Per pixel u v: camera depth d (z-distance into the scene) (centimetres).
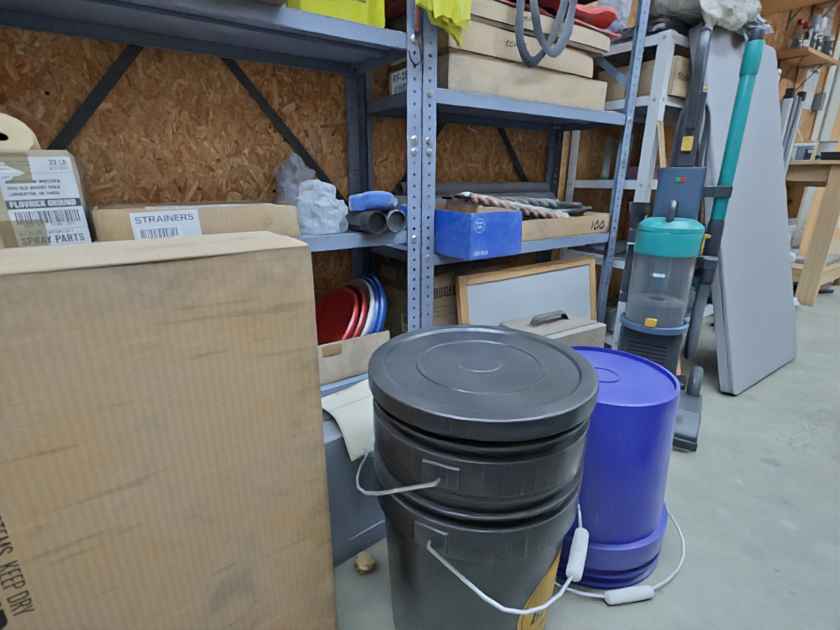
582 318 112.4
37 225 59.2
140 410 39.8
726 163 115.4
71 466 37.7
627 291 137.8
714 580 79.9
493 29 102.3
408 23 86.6
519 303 130.1
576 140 163.8
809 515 95.3
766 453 116.6
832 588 78.4
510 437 46.1
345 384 100.5
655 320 117.0
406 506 54.3
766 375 158.8
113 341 37.3
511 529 50.8
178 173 96.8
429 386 53.8
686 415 119.6
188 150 96.8
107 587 41.9
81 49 82.8
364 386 85.0
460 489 49.2
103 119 87.2
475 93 100.5
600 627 71.5
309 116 109.7
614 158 185.4
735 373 144.4
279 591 54.7
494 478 48.2
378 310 105.6
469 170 142.9
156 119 92.1
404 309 123.1
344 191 120.1
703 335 203.0
